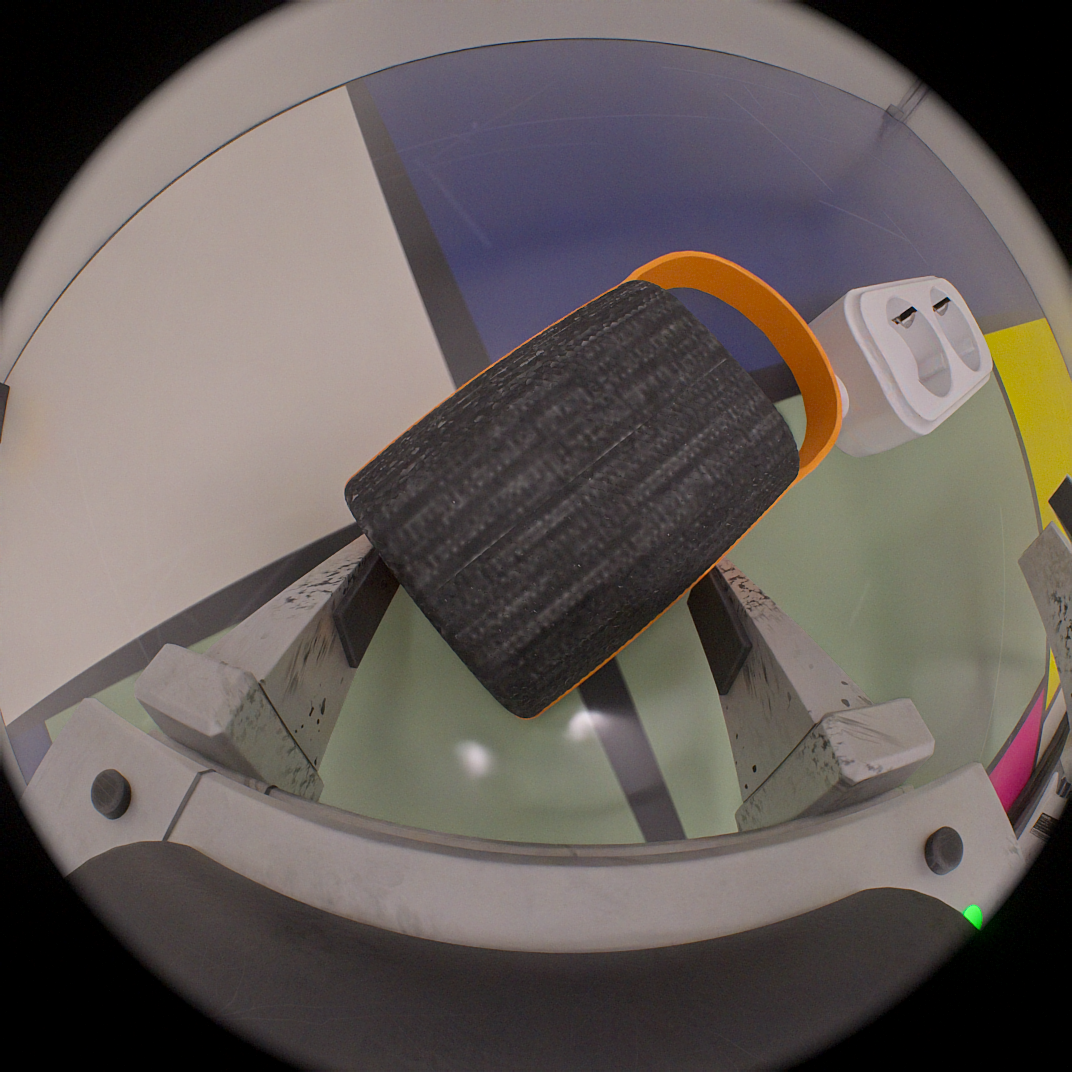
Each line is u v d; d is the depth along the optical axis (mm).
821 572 119
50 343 117
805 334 97
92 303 120
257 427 117
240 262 123
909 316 95
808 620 118
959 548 123
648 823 111
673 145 135
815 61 138
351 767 110
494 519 77
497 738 112
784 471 84
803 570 119
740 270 97
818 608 118
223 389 118
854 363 95
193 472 115
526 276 124
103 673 106
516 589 76
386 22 96
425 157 129
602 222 127
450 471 78
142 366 118
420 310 122
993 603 122
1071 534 58
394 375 120
